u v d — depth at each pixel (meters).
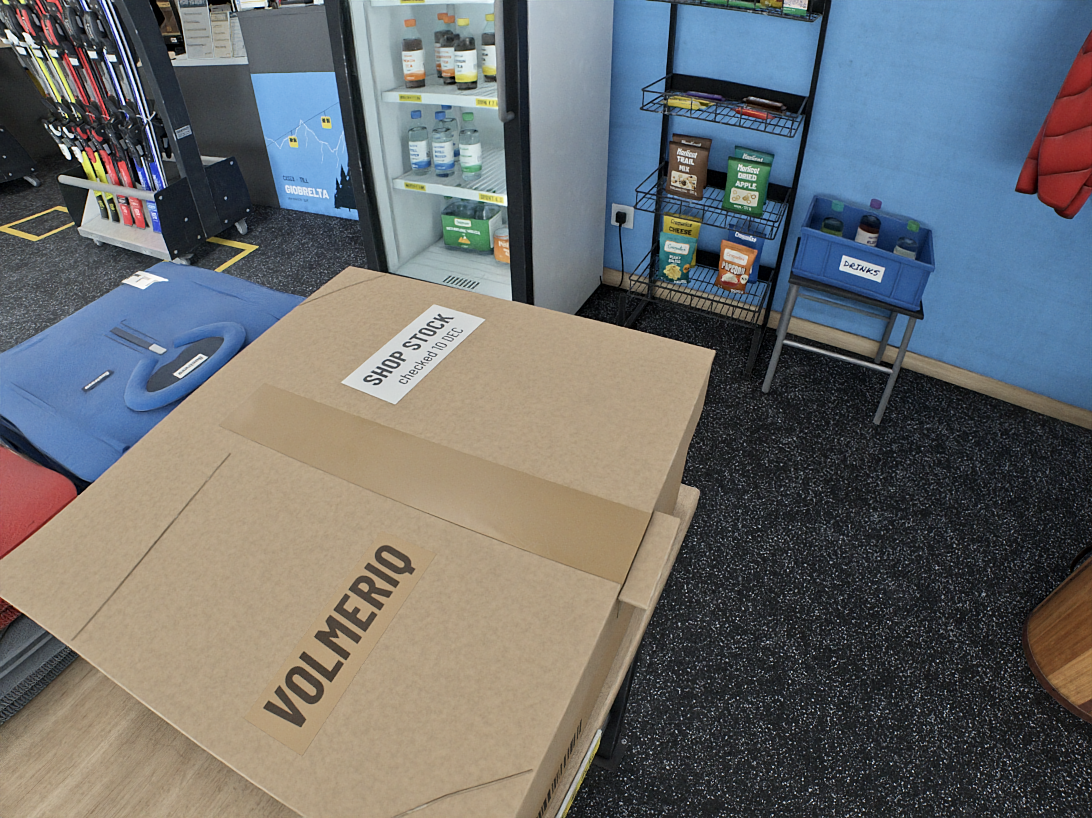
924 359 1.932
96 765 0.354
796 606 1.317
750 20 1.515
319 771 0.220
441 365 0.420
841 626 1.273
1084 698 1.045
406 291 0.494
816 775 1.026
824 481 1.601
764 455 1.673
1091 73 0.909
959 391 1.903
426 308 0.474
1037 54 1.253
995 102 1.358
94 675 0.401
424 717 0.241
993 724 1.071
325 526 0.316
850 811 0.969
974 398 1.877
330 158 2.617
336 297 0.489
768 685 1.177
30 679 0.377
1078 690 1.050
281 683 0.247
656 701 1.158
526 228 1.582
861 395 1.874
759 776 1.033
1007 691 1.122
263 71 2.432
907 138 1.532
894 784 0.999
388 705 0.244
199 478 0.338
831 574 1.379
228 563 0.294
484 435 0.370
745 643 1.252
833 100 1.564
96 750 0.361
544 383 0.407
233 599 0.278
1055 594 1.149
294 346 0.437
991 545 1.421
